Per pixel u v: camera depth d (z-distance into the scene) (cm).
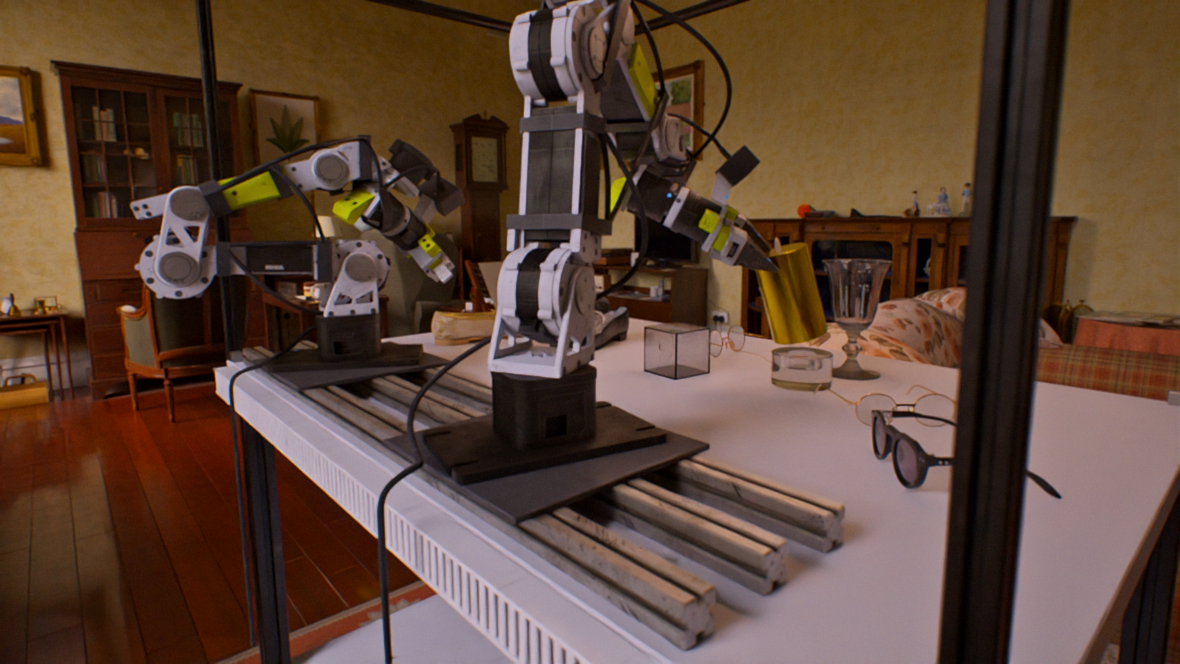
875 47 411.2
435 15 135.9
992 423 22.6
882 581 43.6
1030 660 35.7
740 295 510.4
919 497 56.8
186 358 352.2
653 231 549.8
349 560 209.4
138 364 358.5
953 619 23.8
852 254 431.9
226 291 113.4
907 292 362.1
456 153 603.5
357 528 231.4
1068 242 343.5
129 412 375.9
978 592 23.5
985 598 22.9
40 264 419.6
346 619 177.4
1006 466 22.0
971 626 23.8
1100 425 76.2
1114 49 321.5
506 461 53.7
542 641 39.8
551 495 49.3
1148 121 314.3
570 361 57.1
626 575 39.6
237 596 189.6
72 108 400.7
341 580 197.7
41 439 329.6
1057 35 20.3
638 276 596.6
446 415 73.1
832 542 48.5
